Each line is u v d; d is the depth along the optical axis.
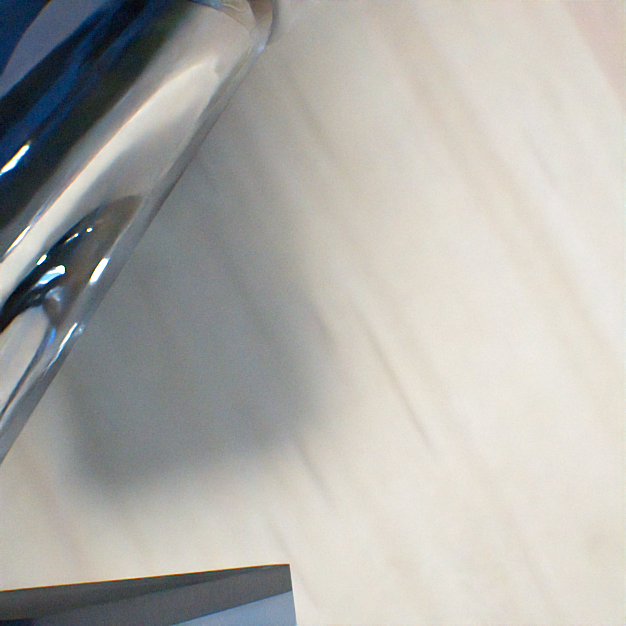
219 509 0.099
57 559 0.099
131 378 0.099
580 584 0.099
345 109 0.100
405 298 0.100
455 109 0.100
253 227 0.100
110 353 0.100
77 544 0.099
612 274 0.100
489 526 0.099
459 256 0.100
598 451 0.099
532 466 0.099
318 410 0.099
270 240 0.100
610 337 0.100
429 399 0.100
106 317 0.100
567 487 0.099
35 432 0.099
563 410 0.100
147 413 0.099
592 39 0.101
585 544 0.099
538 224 0.100
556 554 0.099
